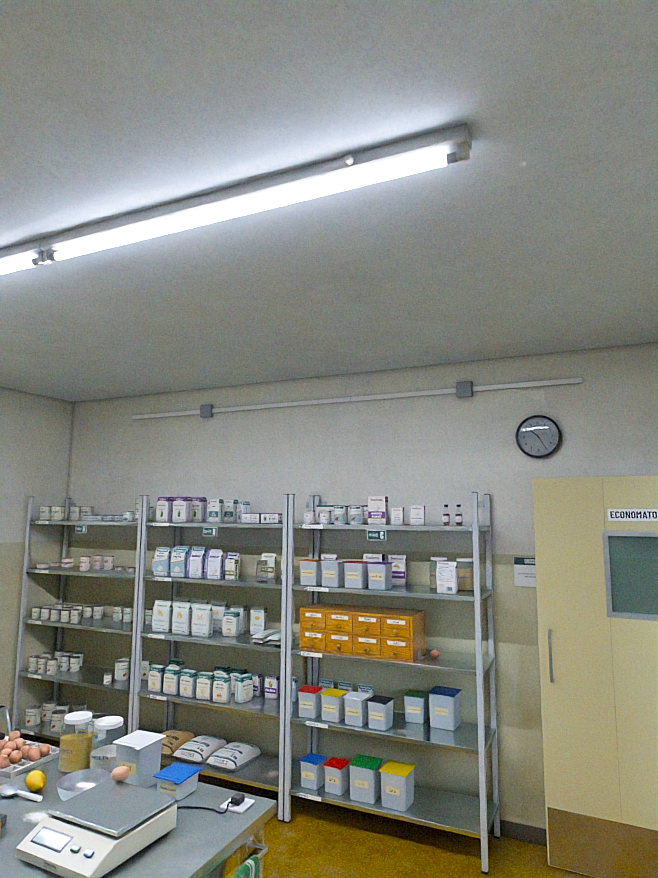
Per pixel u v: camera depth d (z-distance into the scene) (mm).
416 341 3393
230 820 1863
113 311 2912
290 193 1719
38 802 1972
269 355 3710
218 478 4555
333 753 3897
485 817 3081
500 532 3624
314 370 4094
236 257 2289
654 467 3318
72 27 1207
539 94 1393
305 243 2168
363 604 3937
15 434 4778
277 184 1721
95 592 4936
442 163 1534
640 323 3055
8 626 4635
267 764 3918
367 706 3549
